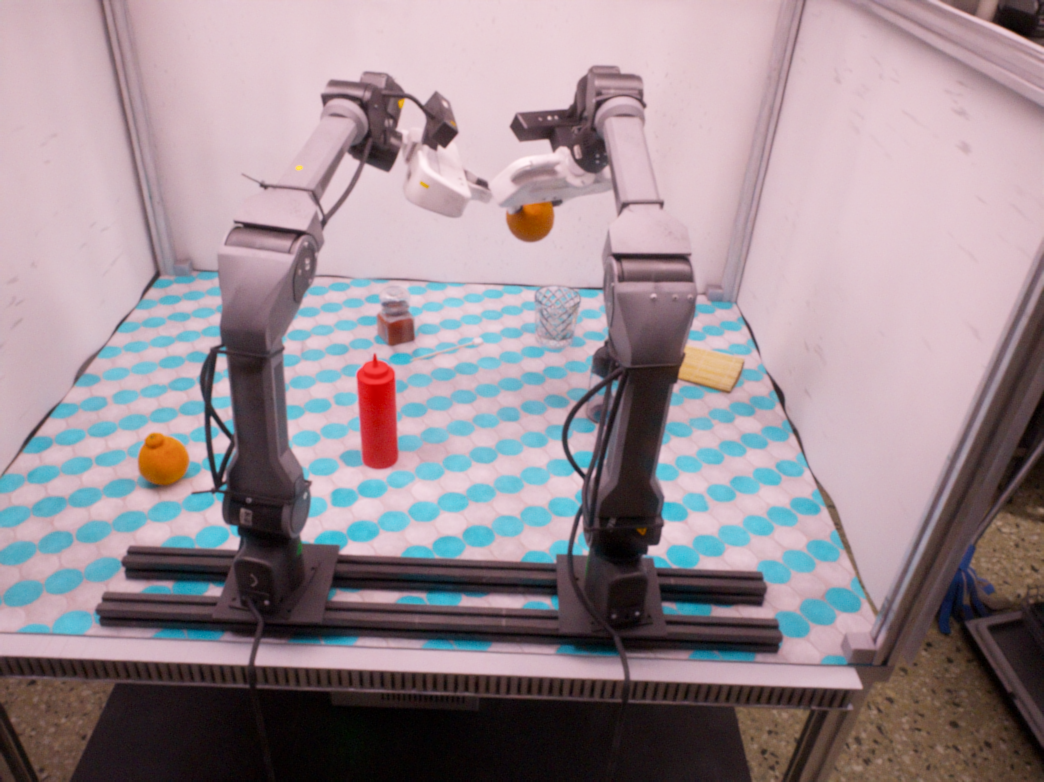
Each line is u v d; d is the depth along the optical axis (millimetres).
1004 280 837
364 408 1203
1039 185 788
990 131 877
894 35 1098
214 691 1585
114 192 1536
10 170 1212
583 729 1555
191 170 1654
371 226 1709
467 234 1717
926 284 1000
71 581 1057
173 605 1001
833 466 1247
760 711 1871
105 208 1498
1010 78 780
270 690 1592
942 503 865
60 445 1276
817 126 1360
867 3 1103
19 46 1216
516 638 1004
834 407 1236
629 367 803
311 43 1517
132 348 1509
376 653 992
